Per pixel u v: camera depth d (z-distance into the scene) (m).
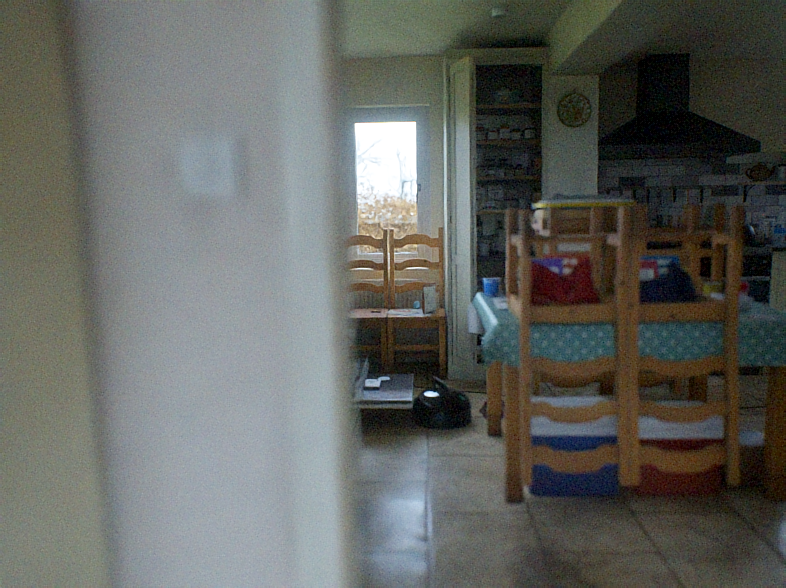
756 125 4.983
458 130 4.378
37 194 0.824
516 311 2.734
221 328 0.971
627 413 2.555
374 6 3.735
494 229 5.021
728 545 2.406
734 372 2.530
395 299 5.170
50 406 0.845
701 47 4.515
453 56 4.423
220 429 0.991
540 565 2.298
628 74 4.971
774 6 3.579
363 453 3.370
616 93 4.992
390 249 5.073
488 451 3.362
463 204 4.372
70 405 0.892
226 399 0.985
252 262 0.956
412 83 5.040
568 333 2.612
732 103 4.969
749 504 2.723
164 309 0.971
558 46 4.097
